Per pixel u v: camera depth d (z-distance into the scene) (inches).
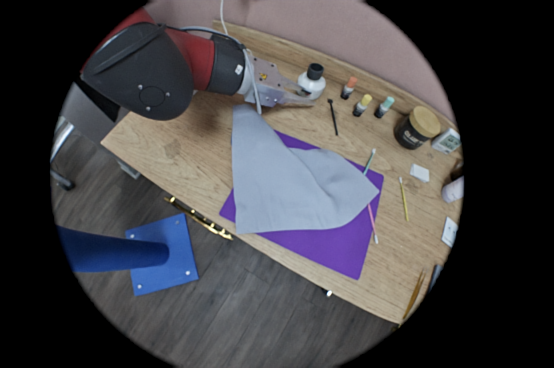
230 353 33.23
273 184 14.11
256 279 39.29
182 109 7.53
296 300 37.64
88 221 43.11
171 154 15.37
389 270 11.97
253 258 40.98
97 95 25.35
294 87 15.51
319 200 13.22
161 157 15.25
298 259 12.35
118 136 16.09
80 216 43.50
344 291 11.52
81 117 28.37
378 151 15.77
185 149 15.56
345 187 13.92
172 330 34.63
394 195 14.18
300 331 35.14
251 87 12.16
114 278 38.17
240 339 34.46
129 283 37.99
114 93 5.55
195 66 9.70
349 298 11.33
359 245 12.53
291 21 16.41
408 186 14.50
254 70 12.21
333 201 13.27
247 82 12.02
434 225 13.17
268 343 34.20
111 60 4.46
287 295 38.05
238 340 34.37
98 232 42.16
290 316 36.37
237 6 17.48
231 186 14.33
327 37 16.03
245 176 13.95
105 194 46.12
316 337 34.58
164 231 42.44
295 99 14.45
